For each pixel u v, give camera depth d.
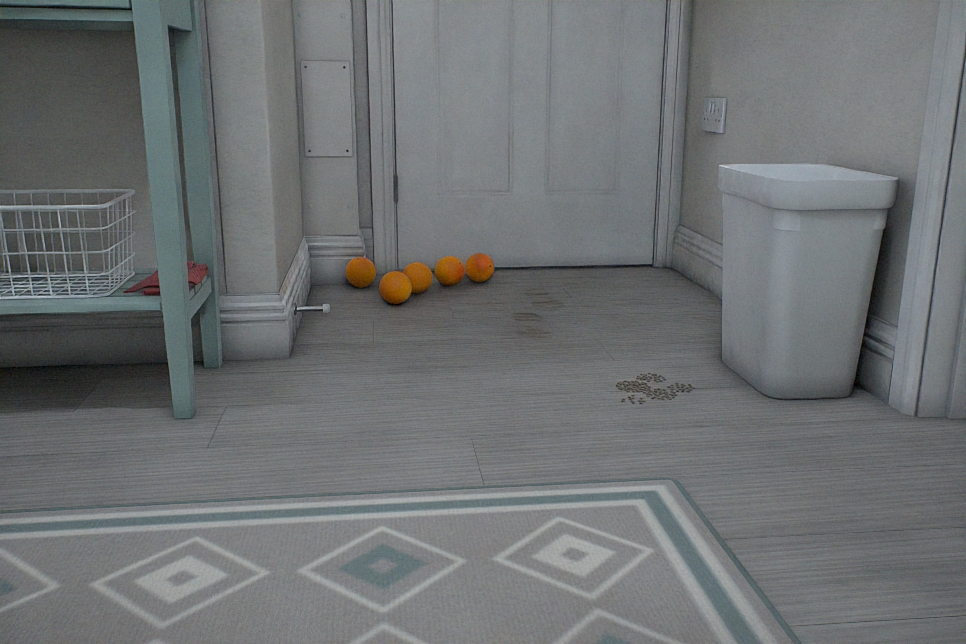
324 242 2.432
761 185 1.527
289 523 1.125
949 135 1.393
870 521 1.150
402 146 2.528
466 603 0.955
